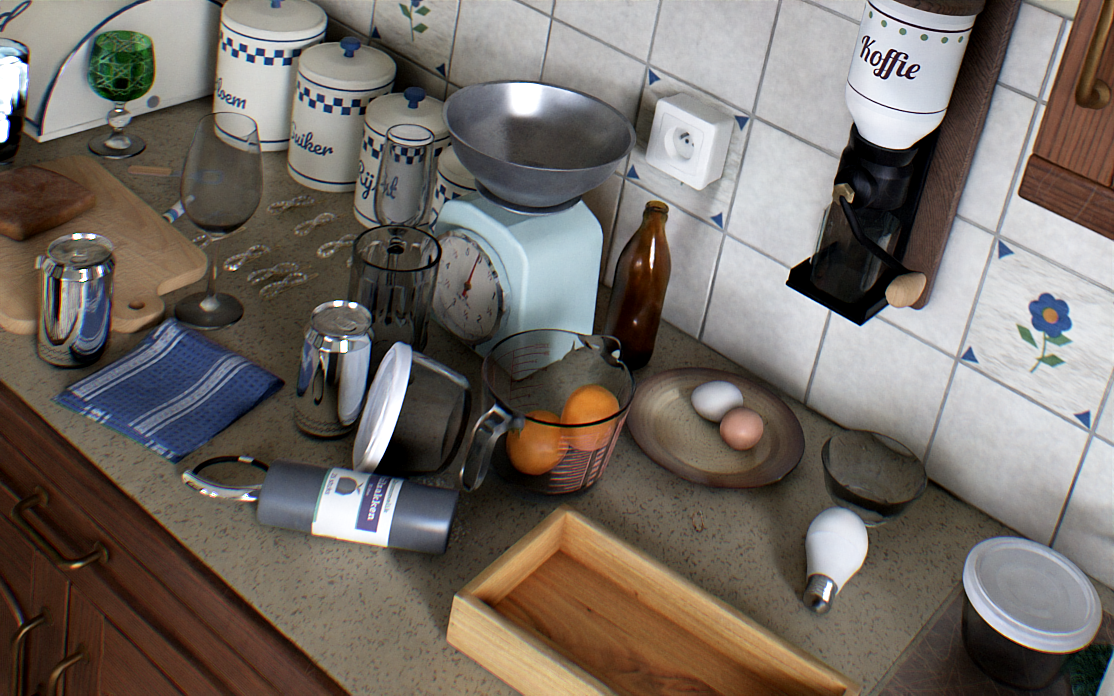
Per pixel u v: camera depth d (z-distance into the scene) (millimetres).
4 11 1742
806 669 1111
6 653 1428
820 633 1210
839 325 1469
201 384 1330
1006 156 1322
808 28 1426
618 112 1506
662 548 1267
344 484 1179
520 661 1072
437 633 1122
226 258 1547
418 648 1104
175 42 1800
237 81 1748
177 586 1146
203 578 1125
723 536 1299
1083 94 873
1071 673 1220
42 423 1248
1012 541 1251
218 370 1344
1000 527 1396
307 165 1714
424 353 1462
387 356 1303
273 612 1107
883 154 1272
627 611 1173
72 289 1285
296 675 1067
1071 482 1345
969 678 1196
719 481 1348
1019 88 1303
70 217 1516
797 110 1451
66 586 1321
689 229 1565
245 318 1454
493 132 1503
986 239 1350
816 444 1459
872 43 1237
